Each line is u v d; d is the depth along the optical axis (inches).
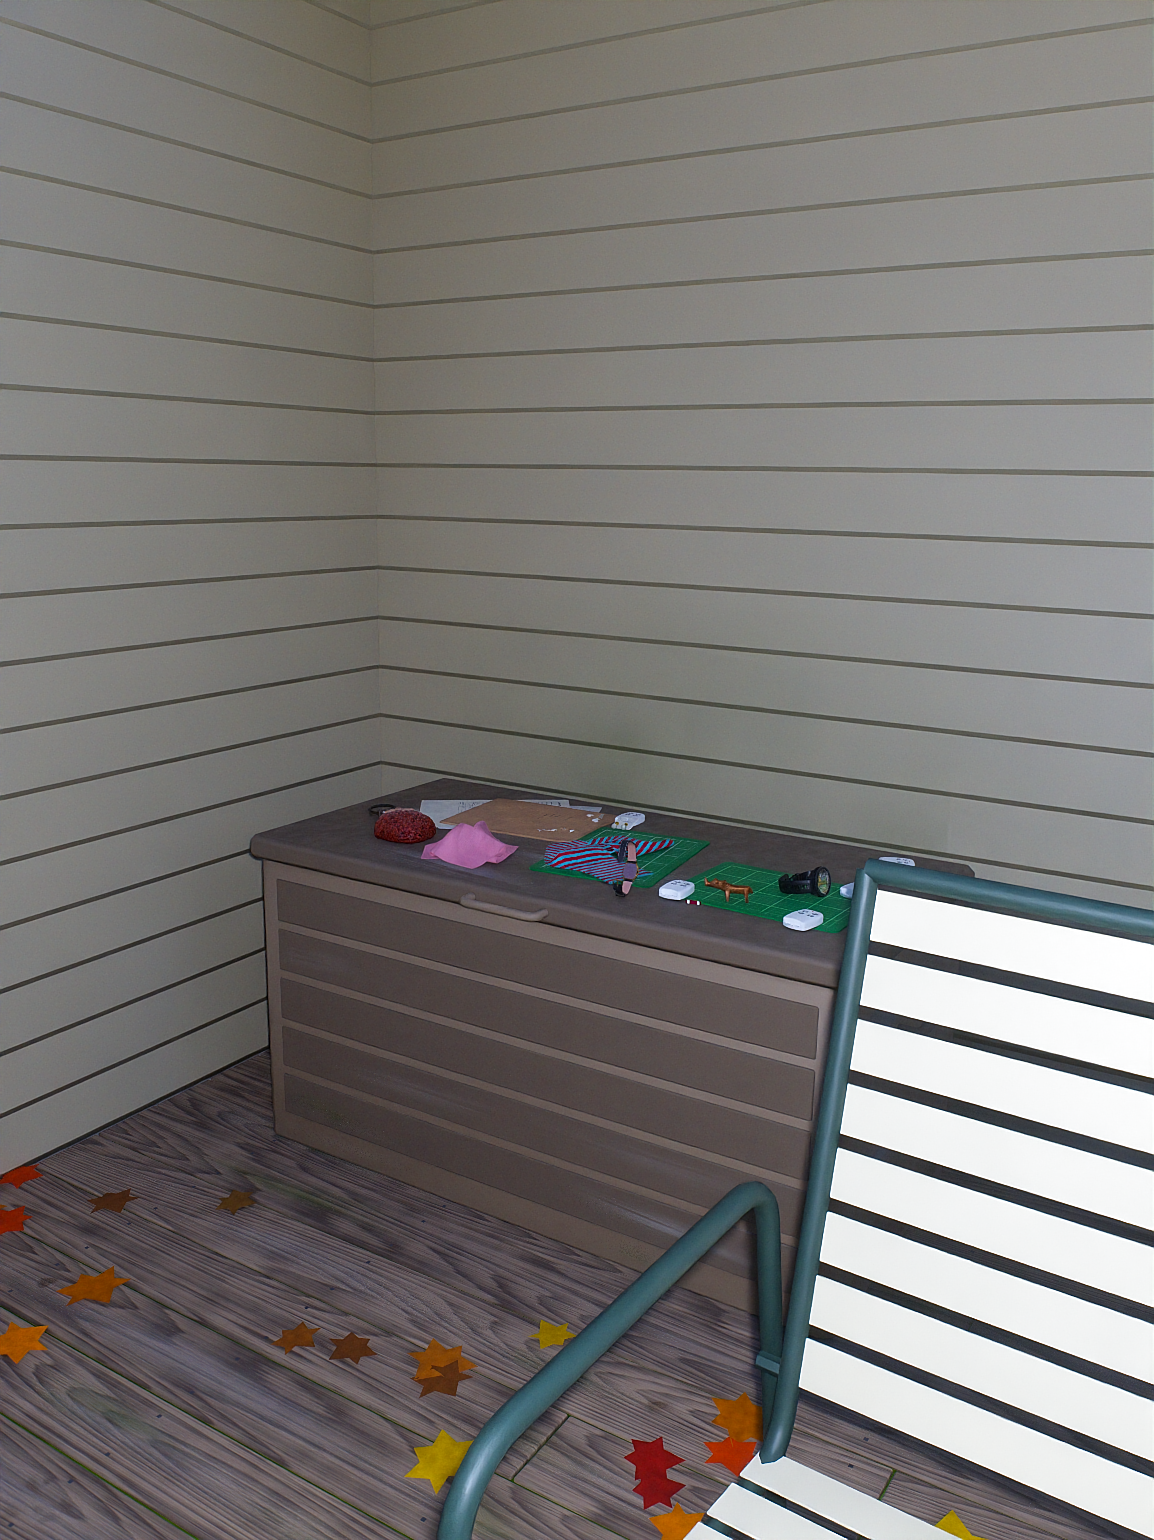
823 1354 44.08
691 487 97.73
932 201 84.86
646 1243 79.44
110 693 92.49
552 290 101.22
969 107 82.62
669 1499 61.88
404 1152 89.06
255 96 96.84
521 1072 82.20
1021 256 82.51
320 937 90.15
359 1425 66.70
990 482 85.98
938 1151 42.44
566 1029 79.68
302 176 101.93
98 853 93.29
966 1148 41.94
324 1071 91.97
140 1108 99.51
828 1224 44.35
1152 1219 38.67
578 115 97.46
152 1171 90.95
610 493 101.53
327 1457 64.42
